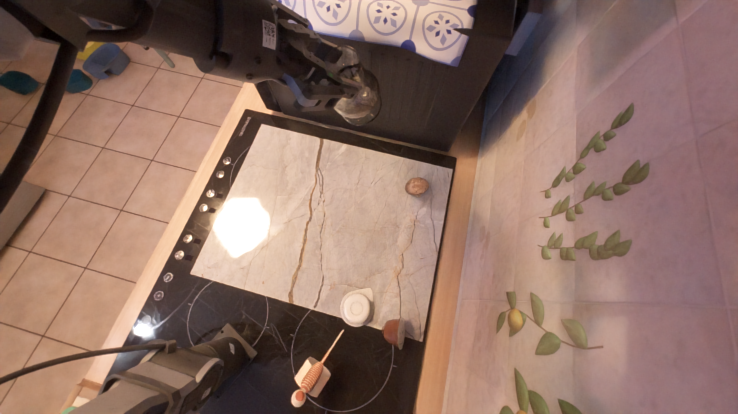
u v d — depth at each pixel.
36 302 1.352
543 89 0.386
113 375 0.289
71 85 1.732
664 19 0.214
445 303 0.502
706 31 0.179
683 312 0.151
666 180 0.179
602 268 0.211
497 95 0.599
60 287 1.376
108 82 1.823
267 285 0.505
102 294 1.365
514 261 0.345
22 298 1.358
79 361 1.265
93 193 1.550
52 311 1.338
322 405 0.443
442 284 0.514
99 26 0.169
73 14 0.136
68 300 1.355
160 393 0.286
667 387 0.150
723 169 0.150
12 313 1.334
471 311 0.440
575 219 0.253
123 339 0.480
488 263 0.421
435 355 0.473
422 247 0.531
